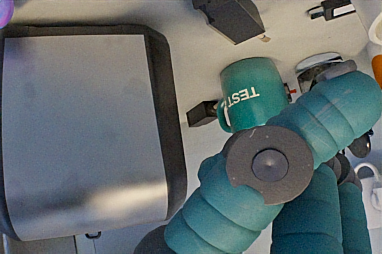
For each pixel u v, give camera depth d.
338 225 0.052
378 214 0.392
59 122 0.182
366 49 0.377
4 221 0.159
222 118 0.413
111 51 0.208
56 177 0.171
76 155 0.179
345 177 0.070
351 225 0.061
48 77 0.188
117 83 0.202
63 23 0.221
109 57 0.206
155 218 0.203
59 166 0.174
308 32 0.308
